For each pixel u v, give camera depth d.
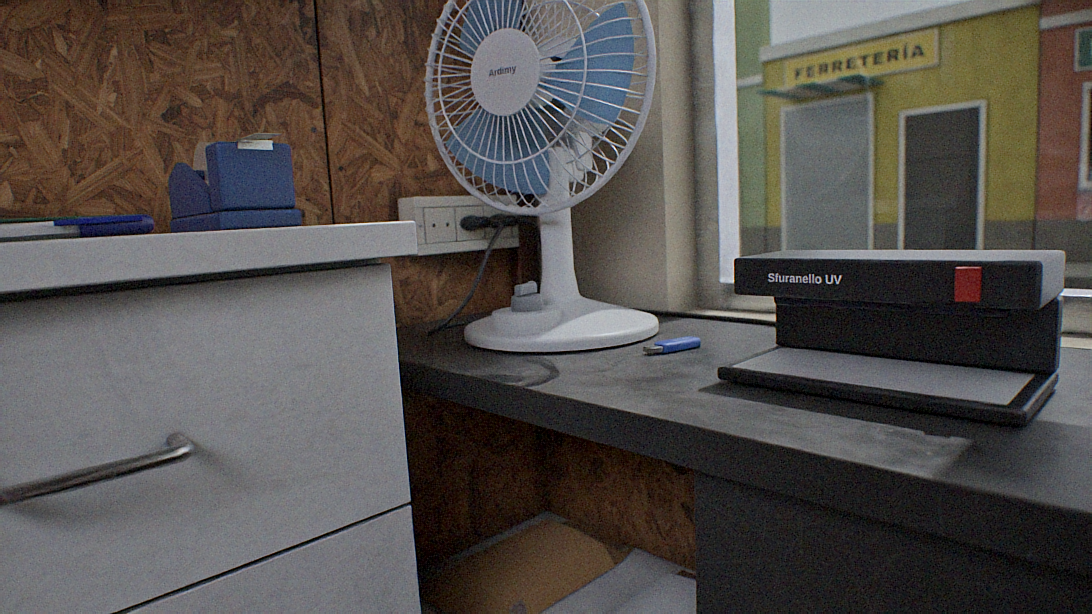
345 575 0.474
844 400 0.414
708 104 0.803
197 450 0.399
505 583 0.763
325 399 0.456
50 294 0.357
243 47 0.682
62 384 0.349
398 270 0.829
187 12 0.642
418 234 0.799
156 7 0.623
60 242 0.328
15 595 0.338
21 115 0.556
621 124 0.825
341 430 0.466
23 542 0.340
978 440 0.331
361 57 0.776
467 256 0.903
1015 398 0.358
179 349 0.389
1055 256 0.375
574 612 0.743
